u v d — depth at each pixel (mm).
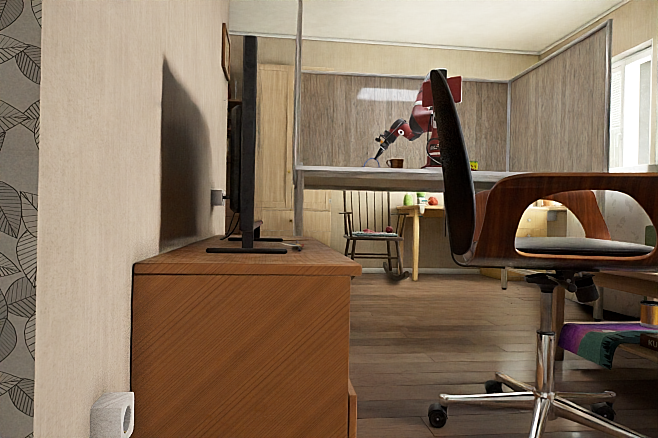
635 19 3916
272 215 4571
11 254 499
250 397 866
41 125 506
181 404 851
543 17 4414
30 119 501
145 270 843
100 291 689
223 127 2263
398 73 5128
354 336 2376
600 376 1839
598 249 1099
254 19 4595
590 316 3003
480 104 4091
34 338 502
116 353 766
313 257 1024
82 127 613
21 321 500
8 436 499
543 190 1053
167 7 1069
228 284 860
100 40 669
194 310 853
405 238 5145
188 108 1351
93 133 650
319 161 3963
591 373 1873
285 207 4587
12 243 499
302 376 878
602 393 1409
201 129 1595
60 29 545
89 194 641
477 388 1681
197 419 855
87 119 629
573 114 3184
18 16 499
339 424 887
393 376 1788
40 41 502
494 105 4103
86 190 630
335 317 885
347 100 3983
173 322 849
